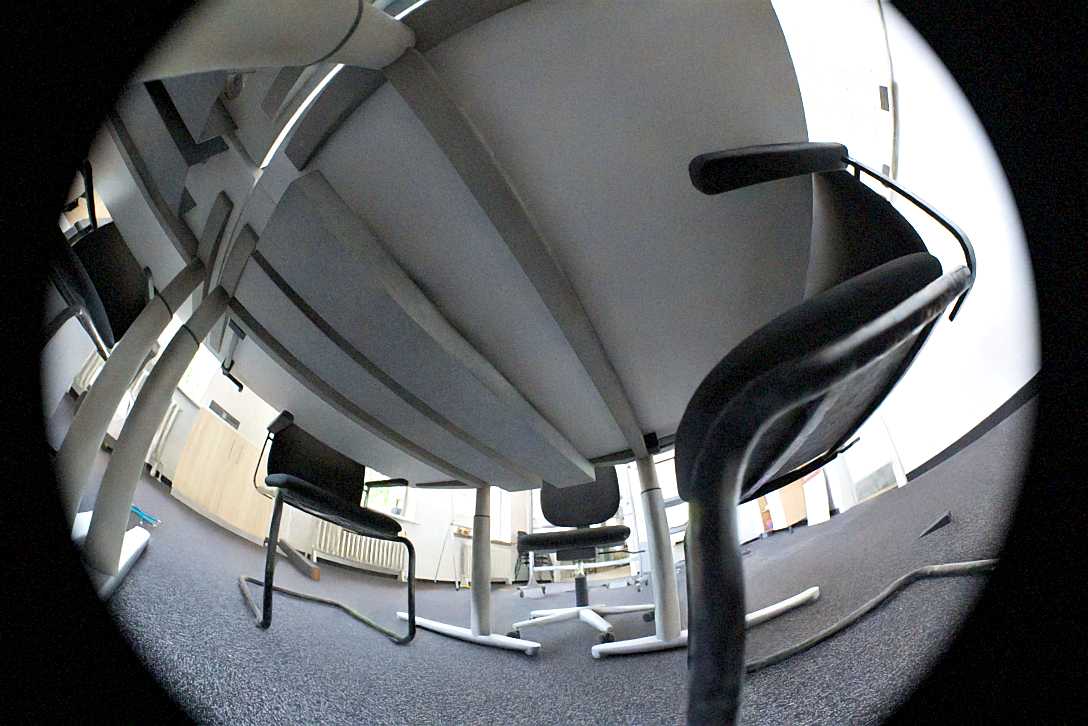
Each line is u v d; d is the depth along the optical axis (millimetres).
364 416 642
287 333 338
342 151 224
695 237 346
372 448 884
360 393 463
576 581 944
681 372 582
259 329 395
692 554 85
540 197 312
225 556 379
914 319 52
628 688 254
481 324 466
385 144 234
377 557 2186
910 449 432
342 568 1799
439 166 270
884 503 484
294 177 226
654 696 198
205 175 136
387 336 350
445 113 188
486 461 692
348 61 86
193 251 207
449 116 192
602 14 119
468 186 254
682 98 196
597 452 880
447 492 3763
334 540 1821
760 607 441
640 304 442
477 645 595
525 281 407
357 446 881
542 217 333
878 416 768
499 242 358
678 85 183
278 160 195
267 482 522
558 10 119
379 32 73
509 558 4295
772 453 212
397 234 333
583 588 913
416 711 146
